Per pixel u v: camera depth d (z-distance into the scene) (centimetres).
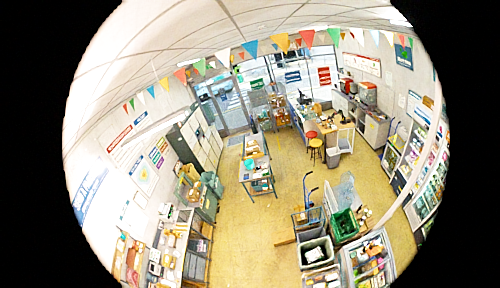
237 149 499.4
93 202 81.9
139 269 87.4
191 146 324.6
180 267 137.4
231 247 235.0
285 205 283.7
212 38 136.9
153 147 253.3
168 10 32.0
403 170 169.6
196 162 345.2
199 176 345.8
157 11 27.7
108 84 58.6
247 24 122.2
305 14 110.1
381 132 263.4
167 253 158.6
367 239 105.2
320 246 166.7
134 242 122.2
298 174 338.5
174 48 101.3
